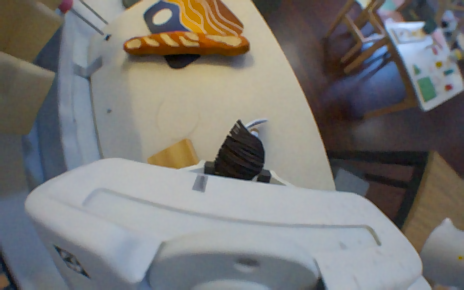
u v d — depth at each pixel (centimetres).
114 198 6.0
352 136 90.3
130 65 24.4
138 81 24.2
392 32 42.1
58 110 16.6
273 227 6.1
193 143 23.2
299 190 9.0
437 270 14.5
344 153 59.5
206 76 22.9
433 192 19.8
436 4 66.7
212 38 20.0
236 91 22.4
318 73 92.1
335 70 90.6
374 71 86.5
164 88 23.6
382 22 59.4
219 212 6.3
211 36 20.0
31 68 5.6
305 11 91.3
